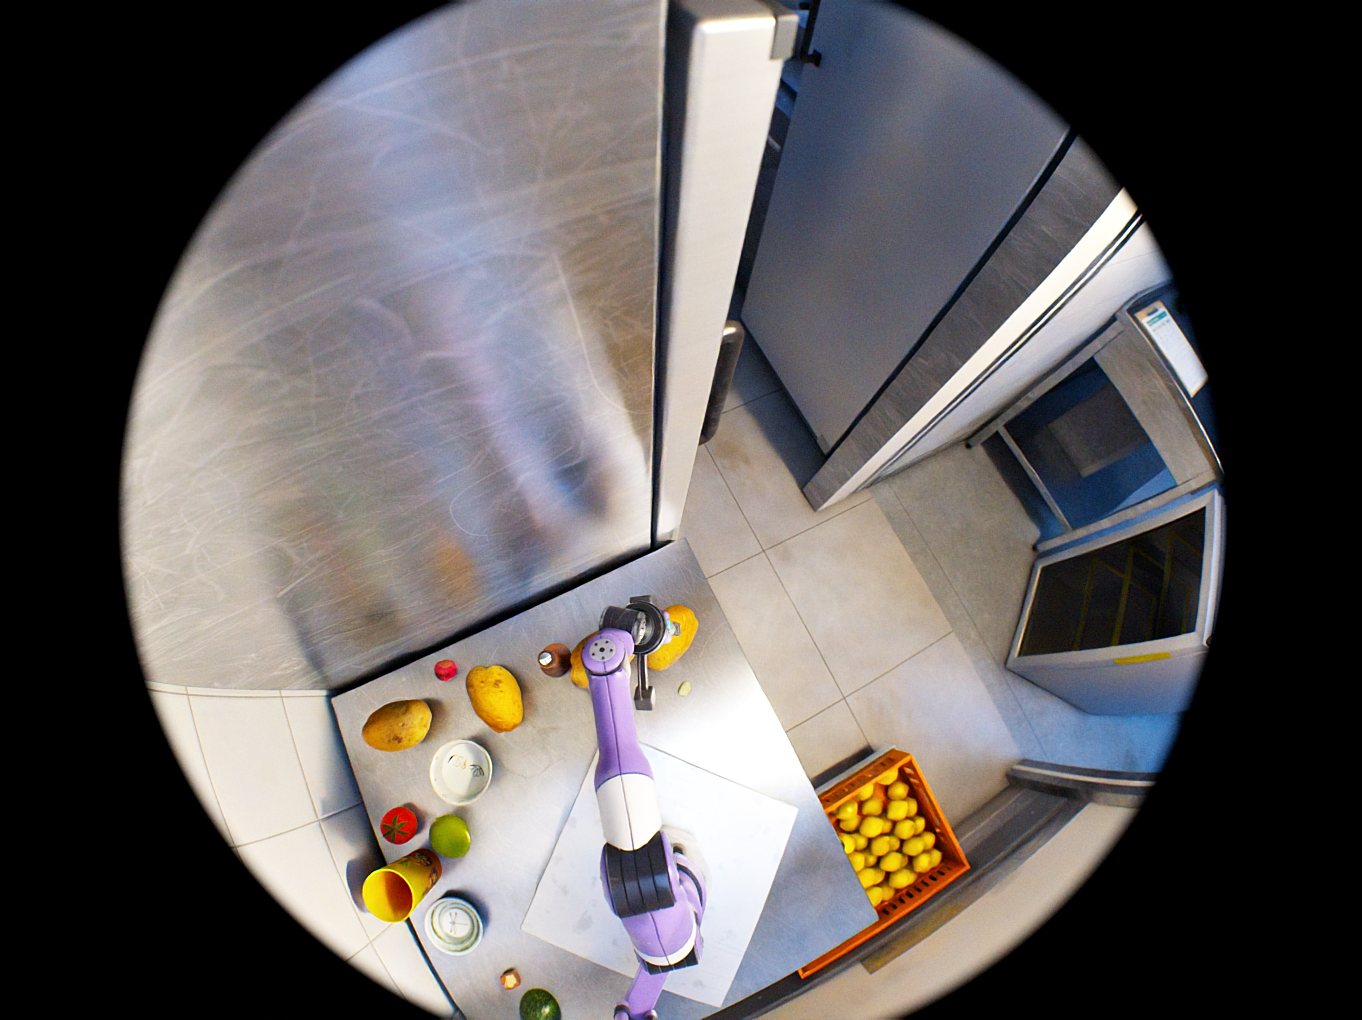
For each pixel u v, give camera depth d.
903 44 0.807
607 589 0.872
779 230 1.505
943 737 1.652
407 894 0.662
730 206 0.266
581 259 0.252
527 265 0.239
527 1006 0.627
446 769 0.743
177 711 0.466
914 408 1.174
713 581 1.797
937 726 1.664
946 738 1.651
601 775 0.424
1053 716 1.687
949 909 1.165
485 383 0.305
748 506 1.901
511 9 0.132
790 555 1.845
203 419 0.215
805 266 1.469
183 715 0.474
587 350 0.323
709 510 1.887
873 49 0.878
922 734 1.654
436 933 0.664
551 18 0.142
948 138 0.849
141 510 0.234
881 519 1.912
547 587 0.834
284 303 0.190
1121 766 1.624
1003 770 1.619
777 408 2.052
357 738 0.766
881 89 0.923
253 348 0.199
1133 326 1.192
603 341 0.322
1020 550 1.901
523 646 0.833
